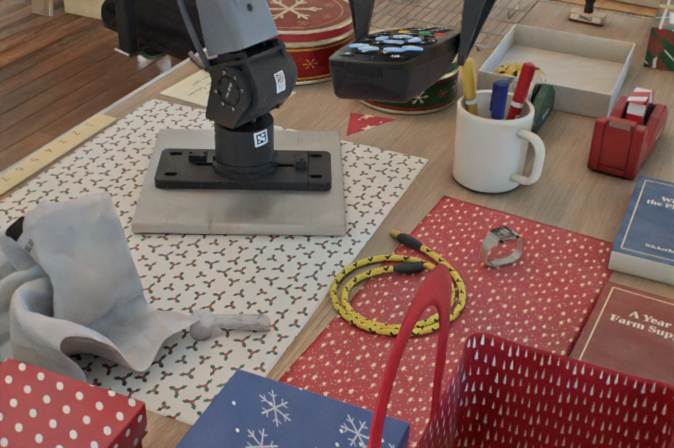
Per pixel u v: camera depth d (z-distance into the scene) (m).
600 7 1.671
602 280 0.923
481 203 1.042
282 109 1.231
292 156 1.072
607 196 1.063
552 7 1.601
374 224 0.998
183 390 0.773
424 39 0.645
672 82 1.343
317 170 1.046
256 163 1.019
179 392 0.771
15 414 0.647
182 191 1.018
